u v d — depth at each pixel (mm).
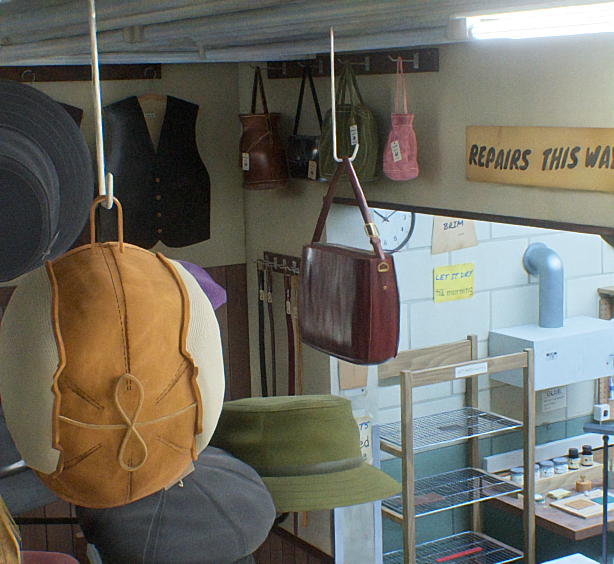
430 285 5249
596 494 5396
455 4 1463
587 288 5729
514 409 5587
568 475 5559
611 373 5457
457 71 3513
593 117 3070
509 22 2503
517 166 3319
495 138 3384
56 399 911
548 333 5341
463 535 5523
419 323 5243
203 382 946
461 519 5505
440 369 4802
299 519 4628
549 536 5186
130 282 933
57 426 922
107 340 908
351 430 1595
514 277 5489
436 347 5249
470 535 5507
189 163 4475
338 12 1666
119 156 4335
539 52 3212
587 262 5708
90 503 1076
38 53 2734
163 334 926
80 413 918
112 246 984
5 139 1570
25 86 1620
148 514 1372
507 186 3382
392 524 5306
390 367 5135
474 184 3505
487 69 3399
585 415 5829
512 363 4993
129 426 922
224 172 4666
